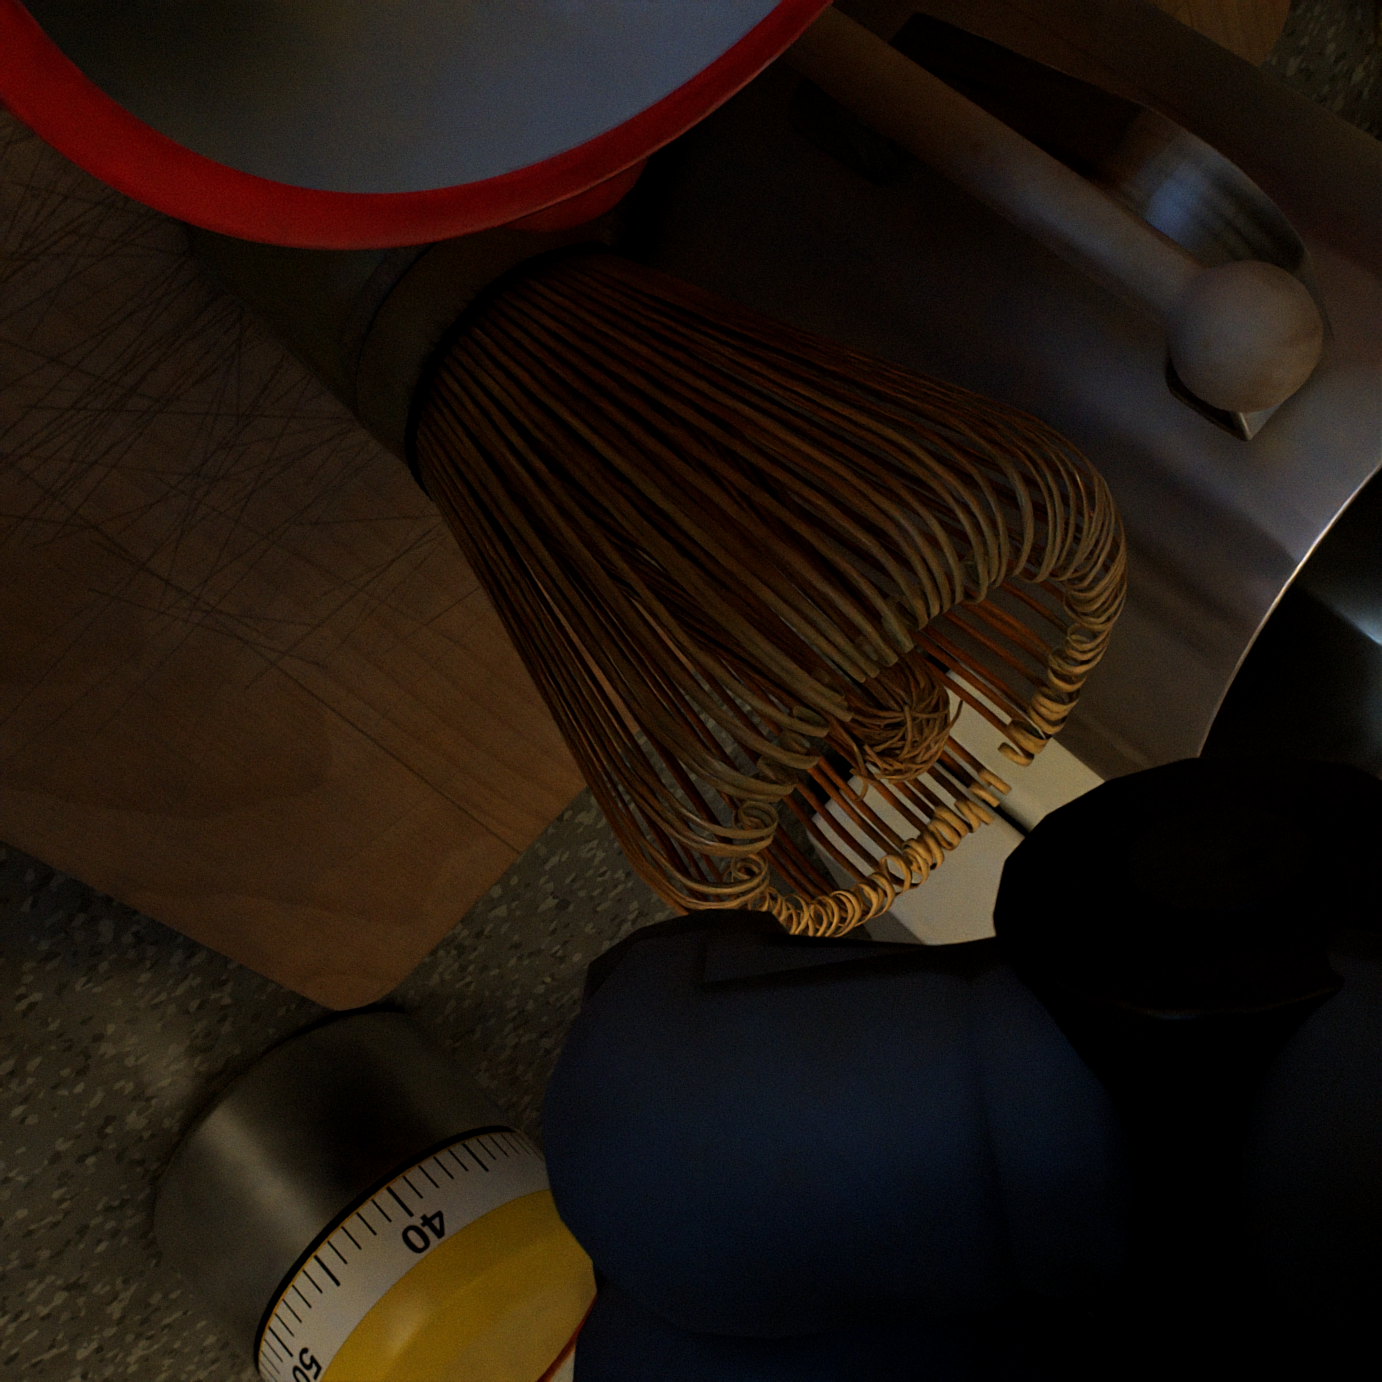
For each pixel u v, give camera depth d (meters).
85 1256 0.410
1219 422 0.248
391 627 0.320
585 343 0.214
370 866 0.353
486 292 0.223
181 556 0.281
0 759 0.281
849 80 0.211
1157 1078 0.058
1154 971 0.058
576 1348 0.075
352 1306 0.383
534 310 0.220
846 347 0.219
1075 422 0.259
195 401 0.267
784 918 0.212
